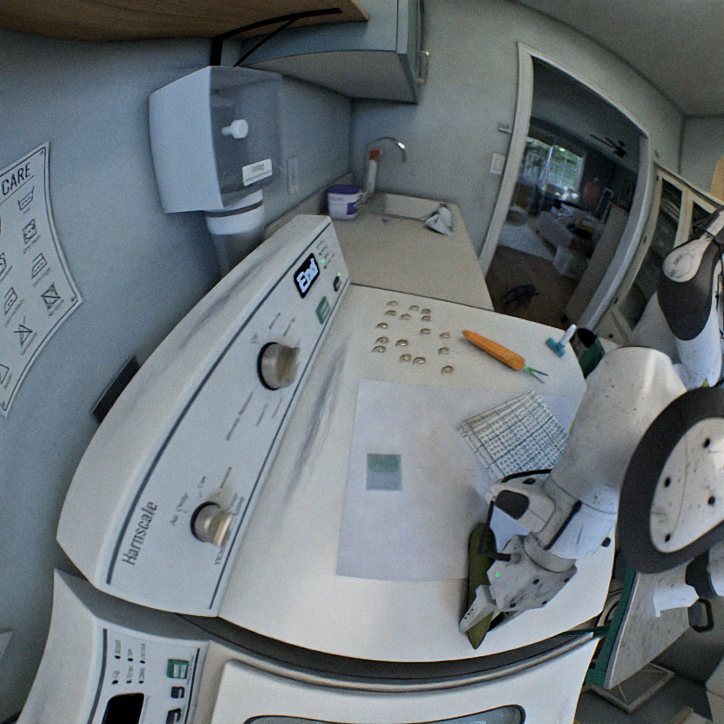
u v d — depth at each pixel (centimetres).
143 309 35.0
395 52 27.1
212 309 29.9
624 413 13.0
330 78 54.0
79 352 24.2
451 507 30.8
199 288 47.8
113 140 17.4
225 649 16.0
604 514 12.2
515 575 16.4
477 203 128.0
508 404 40.8
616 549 75.8
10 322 10.9
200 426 23.2
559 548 13.7
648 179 62.9
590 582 19.0
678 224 49.0
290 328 39.2
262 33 22.2
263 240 45.8
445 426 39.3
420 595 23.3
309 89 60.6
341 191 89.7
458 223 105.8
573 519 13.8
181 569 17.5
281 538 27.7
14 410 12.1
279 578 24.2
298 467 34.3
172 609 14.3
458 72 76.1
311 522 29.4
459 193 126.9
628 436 12.3
